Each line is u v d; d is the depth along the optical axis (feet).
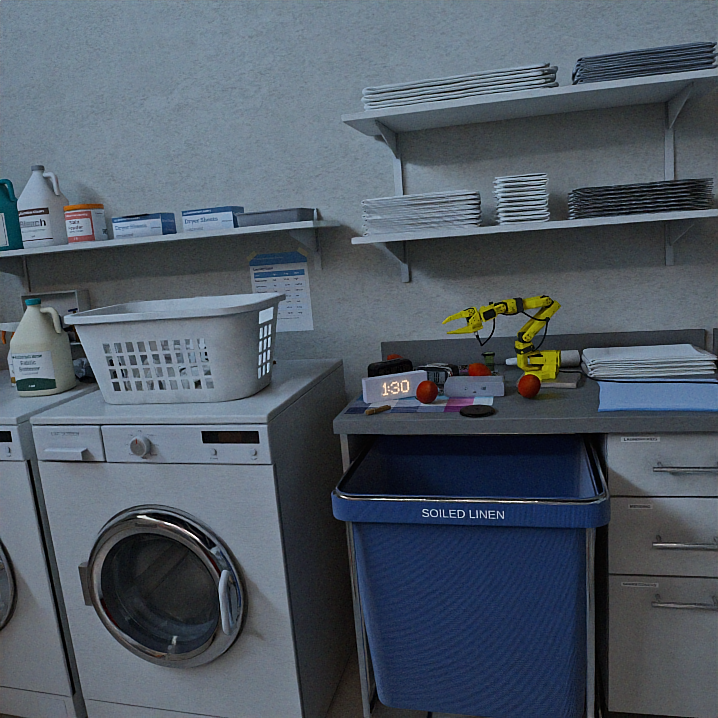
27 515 5.727
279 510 5.108
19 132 7.914
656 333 6.489
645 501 4.956
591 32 6.169
